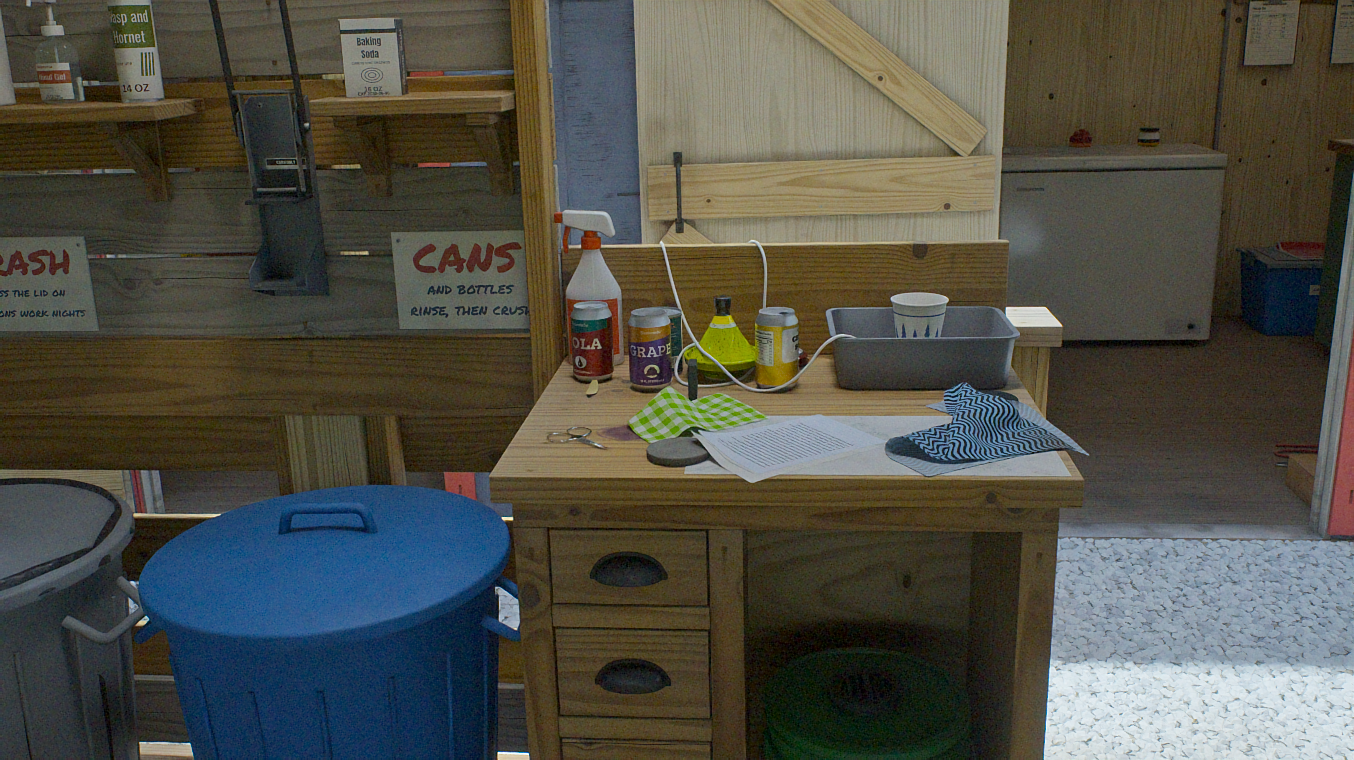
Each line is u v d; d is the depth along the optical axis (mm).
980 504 1514
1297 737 2546
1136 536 3519
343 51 1903
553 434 1708
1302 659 2844
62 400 2237
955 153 3187
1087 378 5035
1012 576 1768
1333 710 2634
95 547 1939
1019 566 1571
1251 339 5542
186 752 2606
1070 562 3385
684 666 1649
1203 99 5714
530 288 2001
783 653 2249
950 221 3236
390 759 1781
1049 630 1584
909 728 1781
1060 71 5740
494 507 3687
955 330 2022
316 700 1712
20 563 1861
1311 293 5495
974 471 1528
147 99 1968
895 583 2189
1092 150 5427
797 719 1812
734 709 1660
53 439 2416
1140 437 4328
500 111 1845
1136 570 3315
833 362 2030
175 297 2160
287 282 2035
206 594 1741
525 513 1609
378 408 2182
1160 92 5724
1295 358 5227
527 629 1656
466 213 2067
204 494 4064
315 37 2009
